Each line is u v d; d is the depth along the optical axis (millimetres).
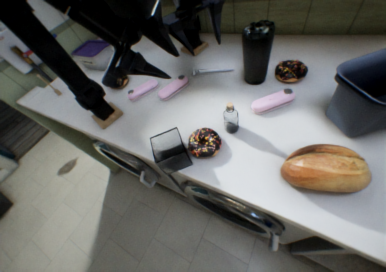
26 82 901
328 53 591
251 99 552
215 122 532
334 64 557
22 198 1667
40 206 1571
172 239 1185
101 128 632
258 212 606
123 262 1173
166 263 1115
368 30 592
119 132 600
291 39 679
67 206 1510
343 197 352
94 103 562
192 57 762
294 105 503
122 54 244
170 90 628
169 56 809
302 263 975
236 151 462
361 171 309
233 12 732
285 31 700
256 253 1042
